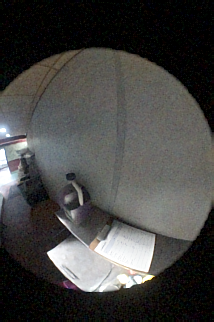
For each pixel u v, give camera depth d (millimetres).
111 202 376
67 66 209
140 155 226
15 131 1710
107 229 314
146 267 90
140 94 143
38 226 636
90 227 335
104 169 341
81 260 342
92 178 411
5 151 2848
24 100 502
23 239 701
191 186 119
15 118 863
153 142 185
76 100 302
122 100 187
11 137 2195
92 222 366
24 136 2838
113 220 373
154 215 237
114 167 305
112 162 305
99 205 453
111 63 112
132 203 299
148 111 156
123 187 307
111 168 317
